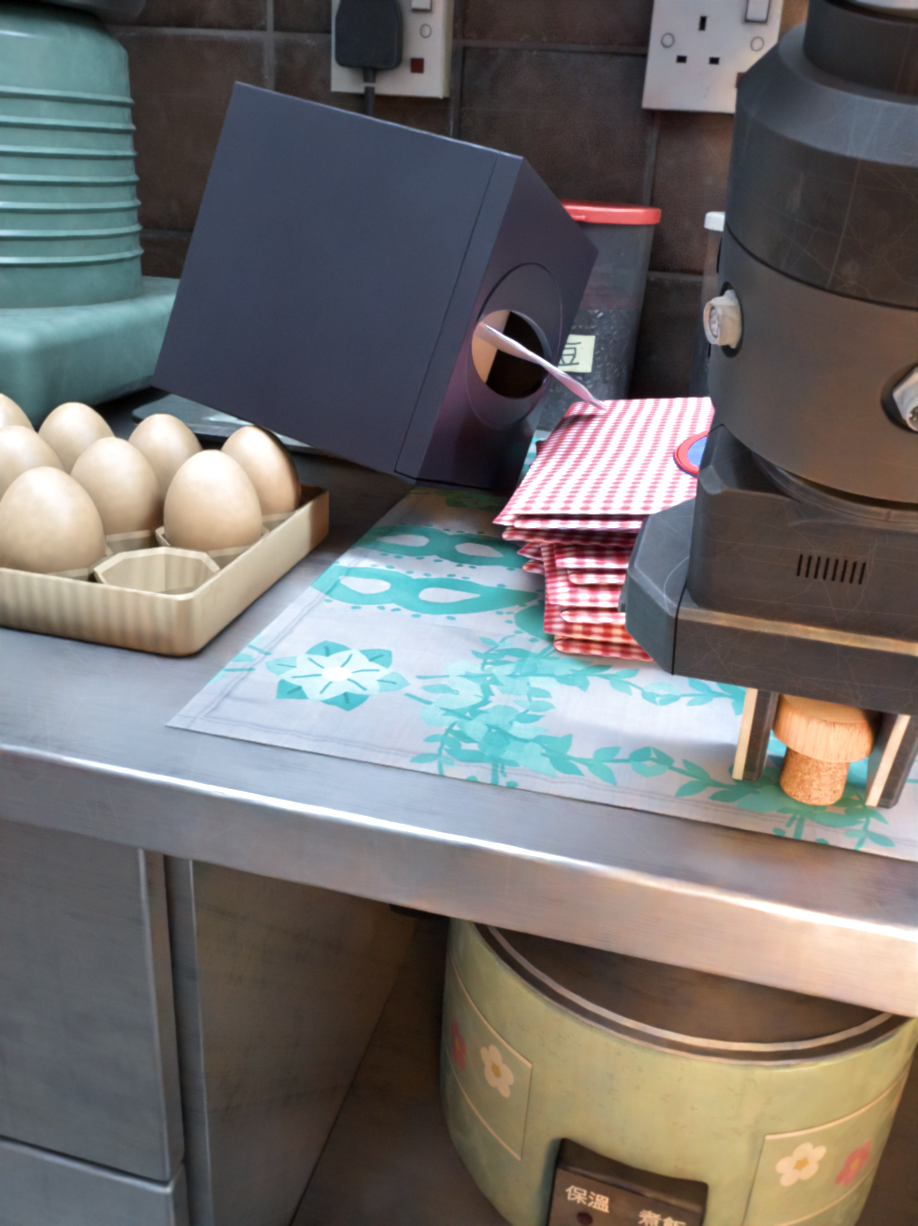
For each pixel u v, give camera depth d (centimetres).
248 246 47.7
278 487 48.1
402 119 81.7
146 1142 42.5
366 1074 68.5
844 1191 53.6
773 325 20.5
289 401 47.5
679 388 84.4
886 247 17.9
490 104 79.7
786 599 25.9
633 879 29.3
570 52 77.0
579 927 30.3
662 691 39.1
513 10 76.8
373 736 35.0
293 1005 53.3
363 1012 68.5
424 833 30.5
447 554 51.1
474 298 44.2
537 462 48.4
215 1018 43.0
